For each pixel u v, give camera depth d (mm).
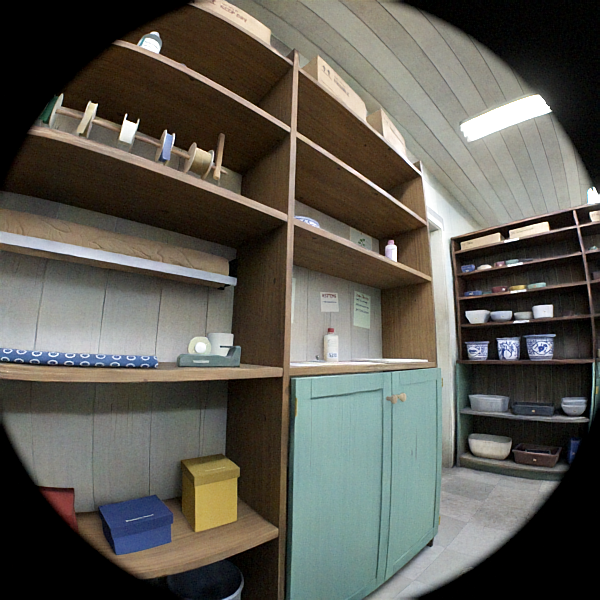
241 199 673
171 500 723
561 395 1858
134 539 485
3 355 372
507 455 1906
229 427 863
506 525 1184
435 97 1655
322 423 739
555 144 1846
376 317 1512
